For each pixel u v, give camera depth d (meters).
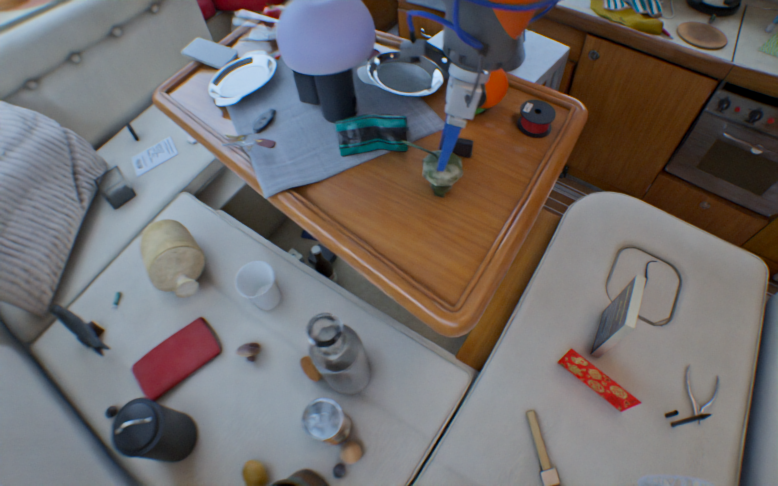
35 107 1.084
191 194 1.206
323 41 0.664
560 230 1.017
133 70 1.291
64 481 0.609
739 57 1.188
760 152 1.267
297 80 0.865
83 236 1.079
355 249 0.692
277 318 0.920
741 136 1.271
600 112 1.568
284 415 0.801
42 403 0.756
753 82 1.135
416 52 0.569
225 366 0.860
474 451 0.750
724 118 1.281
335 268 1.493
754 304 0.865
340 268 1.491
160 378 0.828
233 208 1.327
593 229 1.005
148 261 0.865
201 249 1.032
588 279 0.928
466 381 0.832
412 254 0.699
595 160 1.757
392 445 0.766
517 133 0.842
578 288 0.917
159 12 1.291
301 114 0.905
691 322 0.854
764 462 0.680
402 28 1.844
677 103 1.342
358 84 0.951
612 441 0.734
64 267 1.024
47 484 0.578
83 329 0.841
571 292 0.913
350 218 0.746
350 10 0.669
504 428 0.768
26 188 0.920
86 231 1.088
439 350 0.992
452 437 0.770
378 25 2.001
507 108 0.885
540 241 1.141
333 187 0.787
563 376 0.810
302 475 0.655
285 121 0.896
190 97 0.979
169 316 0.931
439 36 1.351
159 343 0.882
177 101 0.975
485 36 0.508
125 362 0.868
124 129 1.328
